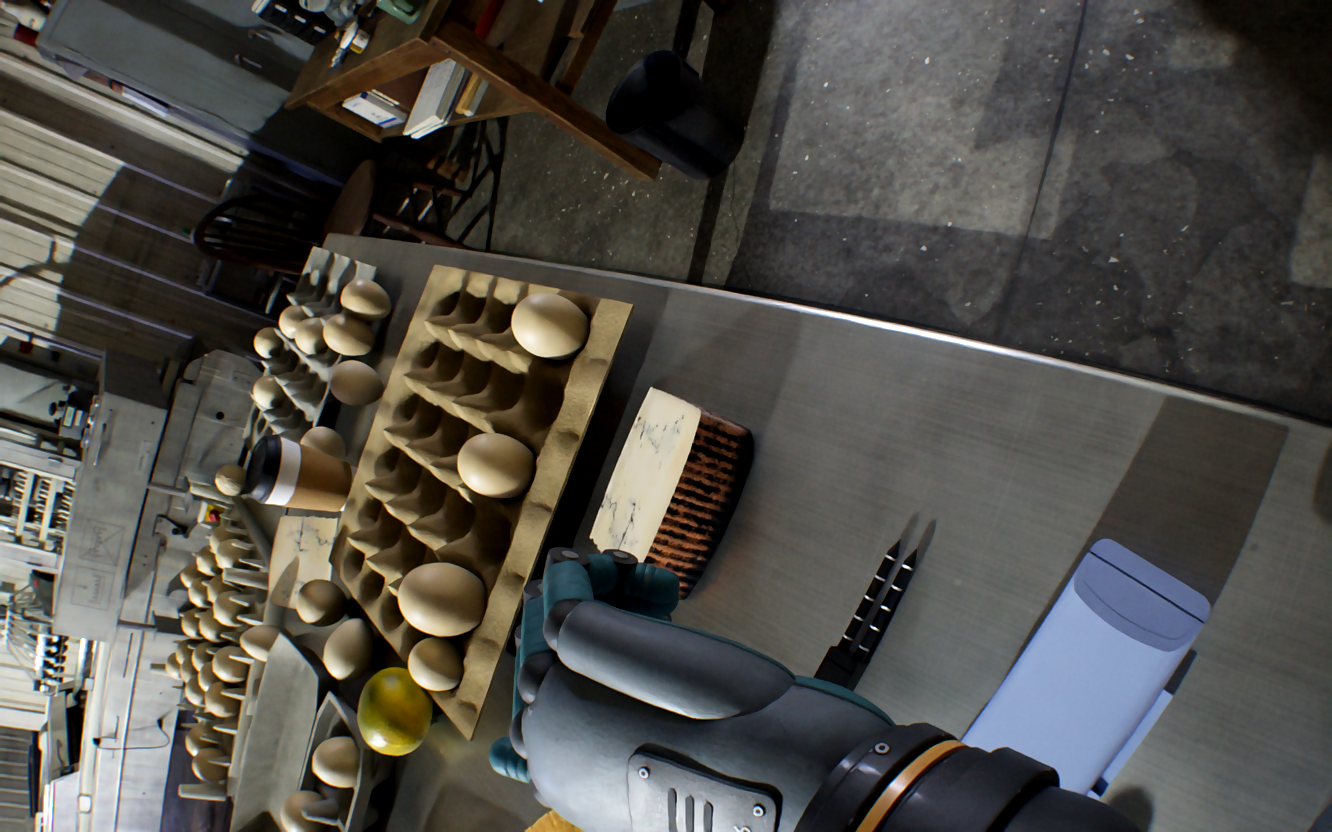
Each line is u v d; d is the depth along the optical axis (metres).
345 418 0.753
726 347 0.415
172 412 1.915
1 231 2.431
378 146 3.264
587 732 0.178
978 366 0.313
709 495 0.367
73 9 2.110
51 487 1.723
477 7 1.469
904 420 0.331
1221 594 0.223
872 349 0.352
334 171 3.151
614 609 0.191
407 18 1.404
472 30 1.479
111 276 2.871
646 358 0.456
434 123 2.036
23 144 2.401
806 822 0.144
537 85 1.622
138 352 3.054
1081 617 0.224
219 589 0.792
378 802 0.529
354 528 0.617
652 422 0.422
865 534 0.328
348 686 0.607
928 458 0.318
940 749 0.148
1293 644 0.200
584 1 1.689
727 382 0.407
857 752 0.152
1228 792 0.200
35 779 3.354
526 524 0.452
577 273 0.531
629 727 0.174
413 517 0.548
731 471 0.374
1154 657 0.204
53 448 2.221
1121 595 0.221
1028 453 0.288
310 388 0.815
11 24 2.179
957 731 0.274
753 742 0.160
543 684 0.190
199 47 2.545
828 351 0.369
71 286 2.742
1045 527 0.275
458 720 0.448
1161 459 0.251
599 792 0.179
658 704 0.174
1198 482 0.239
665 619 0.266
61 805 2.098
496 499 0.480
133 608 1.925
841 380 0.359
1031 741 0.222
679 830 0.168
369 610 0.562
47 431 1.876
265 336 0.905
